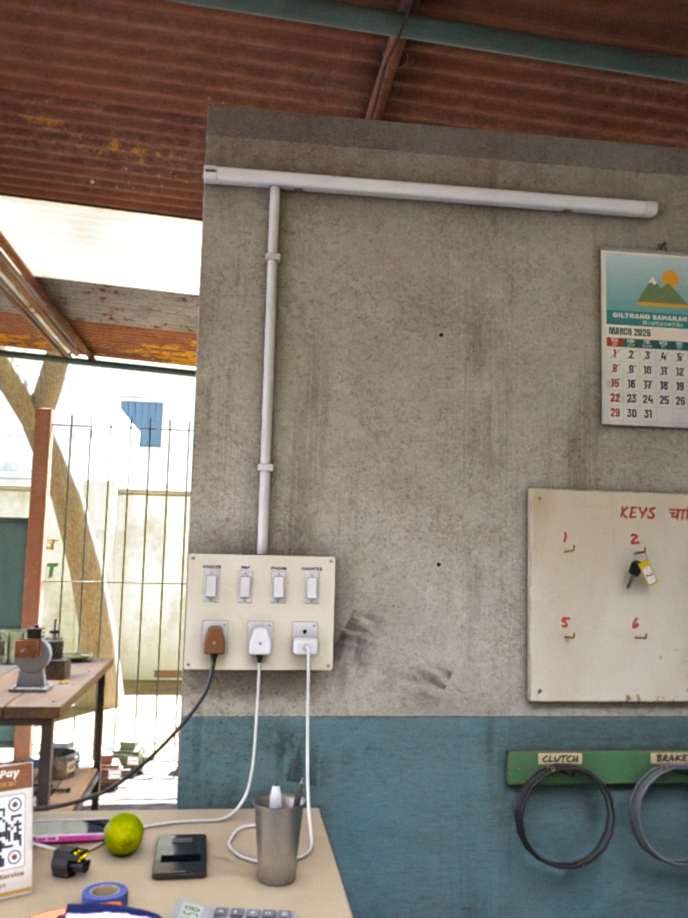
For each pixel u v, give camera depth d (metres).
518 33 1.749
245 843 1.291
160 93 2.216
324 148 1.638
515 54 1.771
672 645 1.608
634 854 1.575
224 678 1.512
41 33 2.013
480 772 1.554
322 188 1.605
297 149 1.630
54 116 2.399
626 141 2.280
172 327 4.700
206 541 1.532
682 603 1.619
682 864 1.528
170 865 1.171
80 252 3.552
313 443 1.576
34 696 3.114
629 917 1.562
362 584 1.561
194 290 3.921
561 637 1.581
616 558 1.611
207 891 1.108
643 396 1.661
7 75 2.216
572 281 1.676
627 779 1.572
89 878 1.141
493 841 1.544
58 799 3.574
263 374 1.577
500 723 1.568
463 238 1.656
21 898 1.072
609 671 1.586
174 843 1.257
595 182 1.705
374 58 1.981
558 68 1.960
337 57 2.003
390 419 1.600
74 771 3.949
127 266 3.659
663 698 1.595
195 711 1.499
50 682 3.431
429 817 1.534
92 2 1.880
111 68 2.122
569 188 1.696
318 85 2.116
